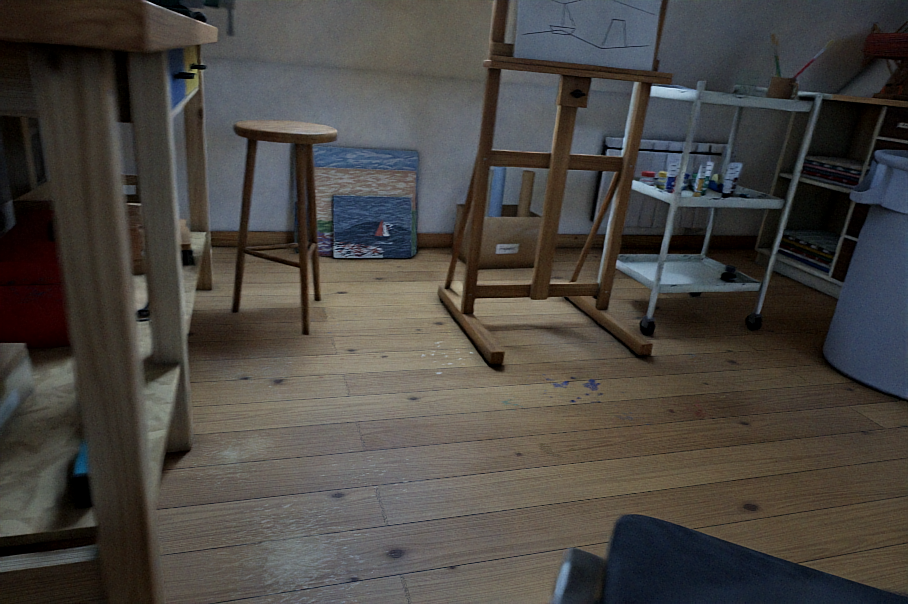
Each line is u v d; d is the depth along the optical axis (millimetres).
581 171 3121
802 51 2946
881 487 1495
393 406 1637
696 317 2461
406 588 1084
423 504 1290
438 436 1527
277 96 2597
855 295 2024
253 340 1922
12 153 1937
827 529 1332
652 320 2221
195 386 1641
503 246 2775
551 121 2979
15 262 1234
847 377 2063
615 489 1395
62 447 1011
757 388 1928
